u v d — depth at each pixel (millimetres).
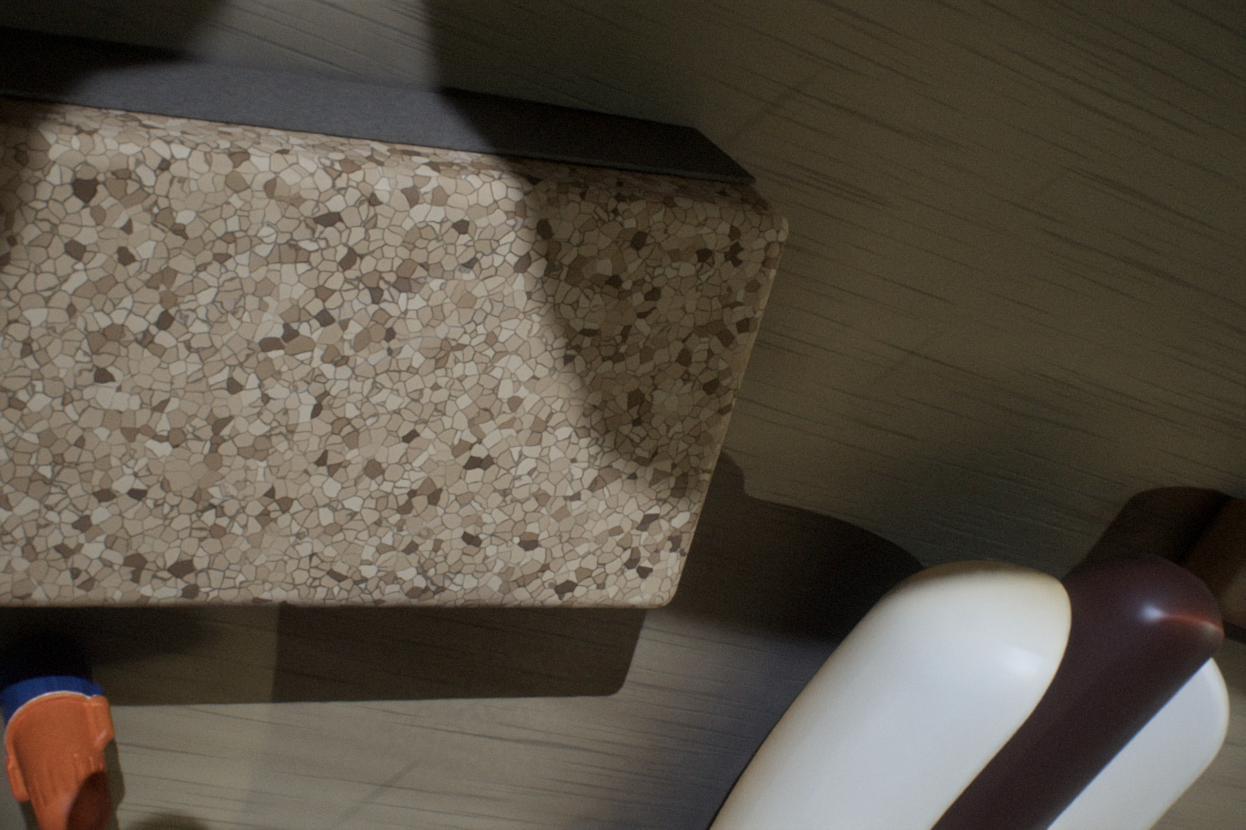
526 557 245
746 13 253
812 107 264
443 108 236
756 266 237
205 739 275
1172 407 319
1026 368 302
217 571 228
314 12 230
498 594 246
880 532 307
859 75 264
